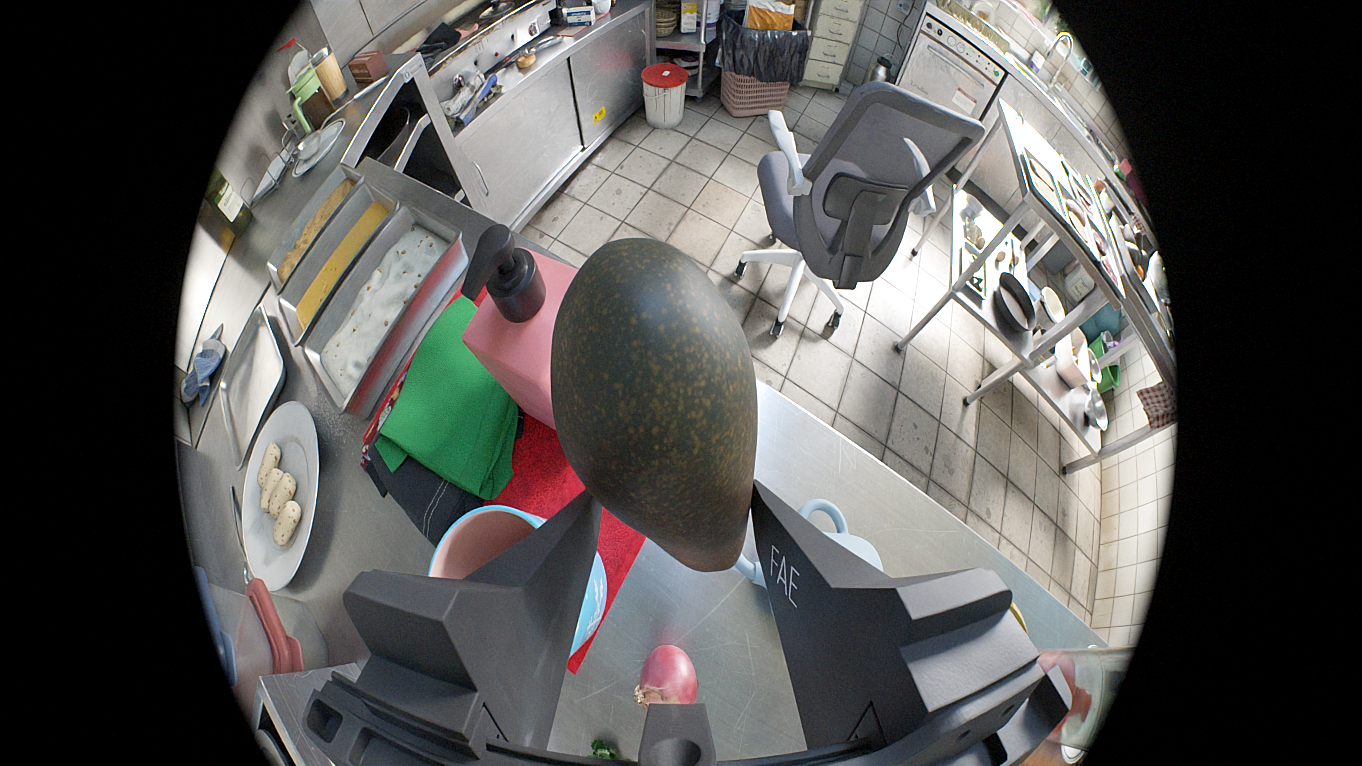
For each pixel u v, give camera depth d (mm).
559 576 86
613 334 69
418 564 280
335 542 277
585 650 262
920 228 1694
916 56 1458
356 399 297
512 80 1109
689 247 1554
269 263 367
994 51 1088
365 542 281
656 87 1630
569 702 251
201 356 330
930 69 1458
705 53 2023
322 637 241
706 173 1732
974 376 1389
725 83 1832
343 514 288
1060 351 1106
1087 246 546
